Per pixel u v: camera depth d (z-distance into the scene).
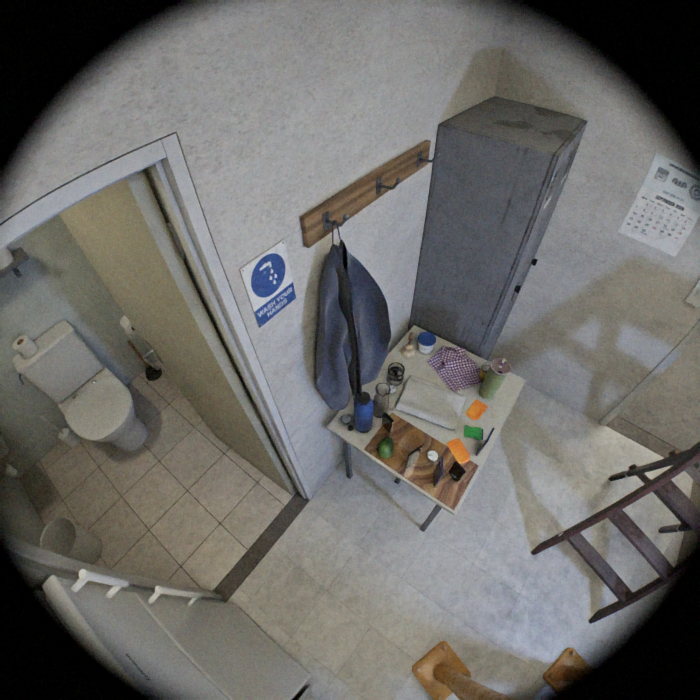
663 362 1.788
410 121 1.060
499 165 1.175
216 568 1.887
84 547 1.766
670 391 2.521
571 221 1.670
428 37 0.908
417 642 1.645
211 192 0.638
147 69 0.435
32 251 1.722
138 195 0.618
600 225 1.590
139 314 1.254
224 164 0.629
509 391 1.723
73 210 0.915
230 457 2.313
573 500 2.061
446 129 1.201
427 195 1.430
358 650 1.631
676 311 1.588
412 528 2.011
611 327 1.892
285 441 1.435
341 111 0.802
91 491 2.157
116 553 1.919
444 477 1.464
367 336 1.340
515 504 2.070
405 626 1.695
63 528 1.830
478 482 2.168
